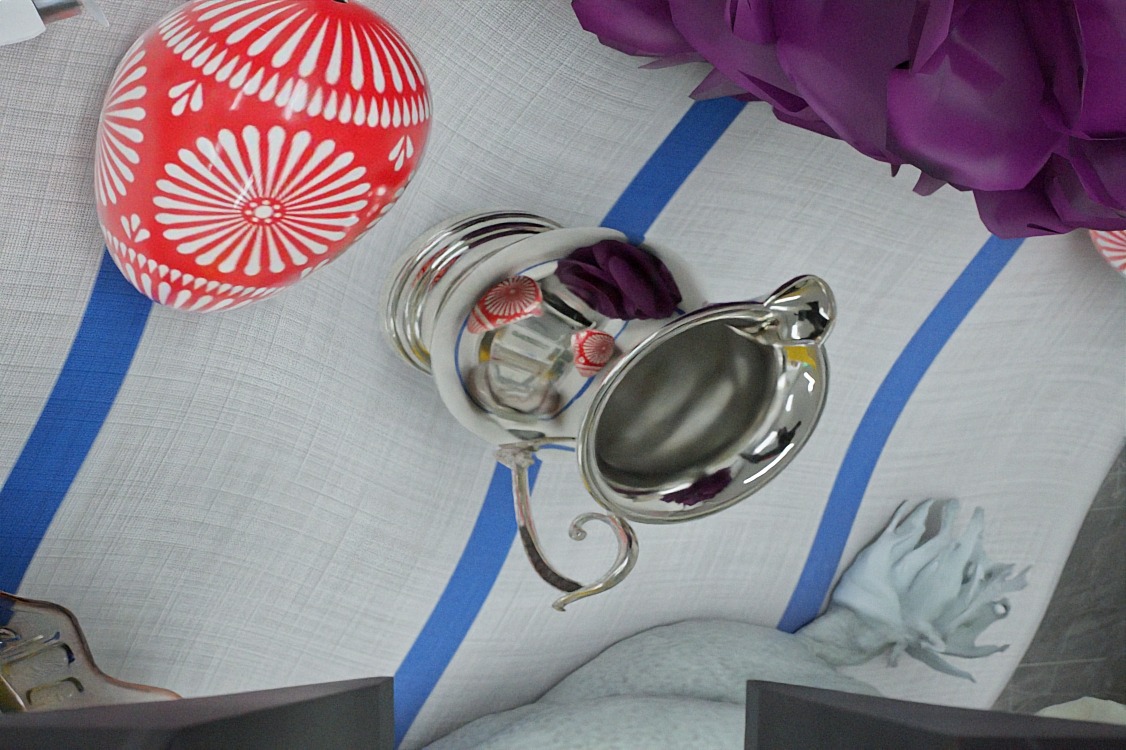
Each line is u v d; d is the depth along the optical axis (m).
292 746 0.174
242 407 0.440
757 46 0.364
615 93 0.451
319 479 0.462
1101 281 0.581
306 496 0.462
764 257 0.503
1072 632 0.670
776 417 0.416
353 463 0.465
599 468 0.390
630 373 0.458
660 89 0.458
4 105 0.375
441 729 0.526
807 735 0.185
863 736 0.167
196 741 0.149
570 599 0.393
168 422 0.431
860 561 0.576
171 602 0.456
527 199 0.453
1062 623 0.664
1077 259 0.570
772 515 0.555
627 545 0.390
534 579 0.517
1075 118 0.306
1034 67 0.328
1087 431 0.614
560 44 0.437
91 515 0.433
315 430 0.454
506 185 0.448
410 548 0.488
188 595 0.458
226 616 0.467
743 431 0.419
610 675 0.519
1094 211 0.357
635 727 0.466
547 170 0.452
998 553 0.621
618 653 0.531
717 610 0.563
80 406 0.417
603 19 0.375
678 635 0.533
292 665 0.486
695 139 0.471
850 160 0.502
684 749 0.463
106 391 0.419
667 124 0.464
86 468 0.426
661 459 0.420
